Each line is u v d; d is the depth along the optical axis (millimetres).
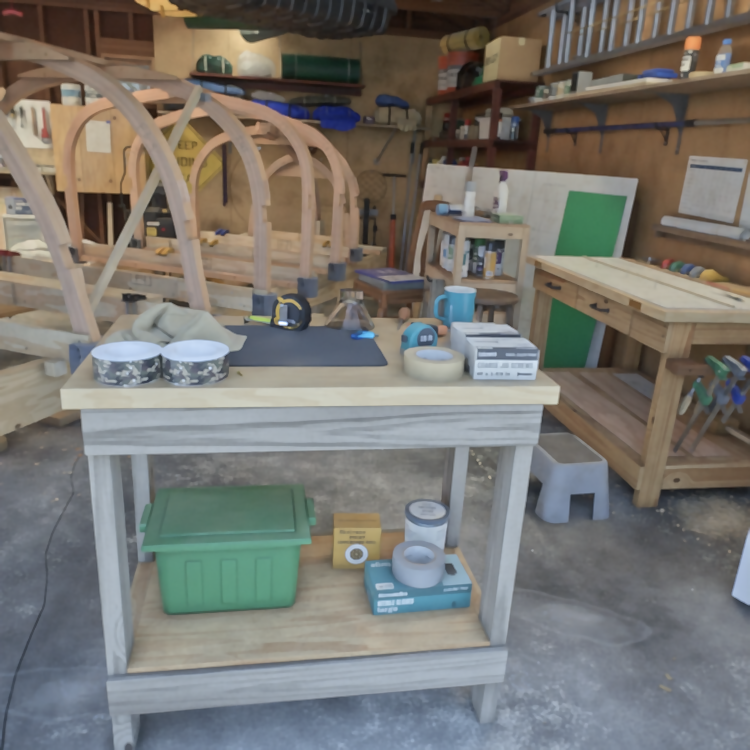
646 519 2555
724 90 3136
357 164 7162
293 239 6254
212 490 1679
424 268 4522
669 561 2289
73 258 4940
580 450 2595
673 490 2793
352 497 2597
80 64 3018
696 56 3102
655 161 3681
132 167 5285
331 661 1442
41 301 3481
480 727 1578
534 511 2568
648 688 1725
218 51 6598
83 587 1991
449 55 6401
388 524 2421
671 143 3538
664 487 2628
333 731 1545
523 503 1403
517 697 1672
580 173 4535
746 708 1678
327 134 7014
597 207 3909
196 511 1570
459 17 6898
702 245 3265
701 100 3298
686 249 3417
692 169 3367
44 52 3025
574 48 4615
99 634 1806
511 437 1325
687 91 3269
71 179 4782
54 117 6284
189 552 1475
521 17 5538
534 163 5265
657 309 2396
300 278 4307
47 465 2715
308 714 1588
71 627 1826
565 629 1926
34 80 3845
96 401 1165
